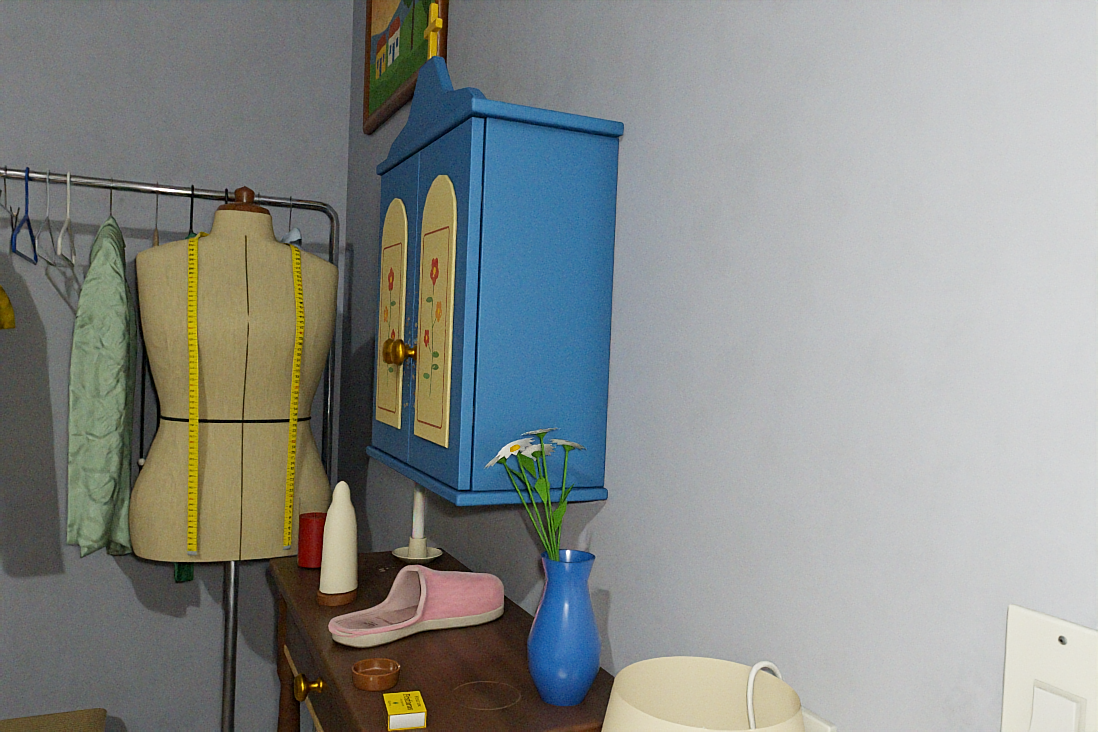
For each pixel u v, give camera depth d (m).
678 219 0.906
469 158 0.947
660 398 0.928
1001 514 0.556
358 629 1.028
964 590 0.580
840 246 0.692
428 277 1.060
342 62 2.430
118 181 1.964
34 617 2.165
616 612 1.002
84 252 2.179
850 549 0.674
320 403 2.443
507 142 0.960
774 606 0.753
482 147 0.949
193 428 1.513
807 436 0.721
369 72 2.160
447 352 0.985
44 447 2.159
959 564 0.584
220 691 2.361
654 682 0.706
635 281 0.982
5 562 2.134
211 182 2.298
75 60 2.153
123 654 2.255
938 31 0.611
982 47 0.578
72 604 2.200
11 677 2.149
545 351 0.991
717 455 0.833
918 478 0.616
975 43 0.583
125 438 1.814
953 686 0.585
